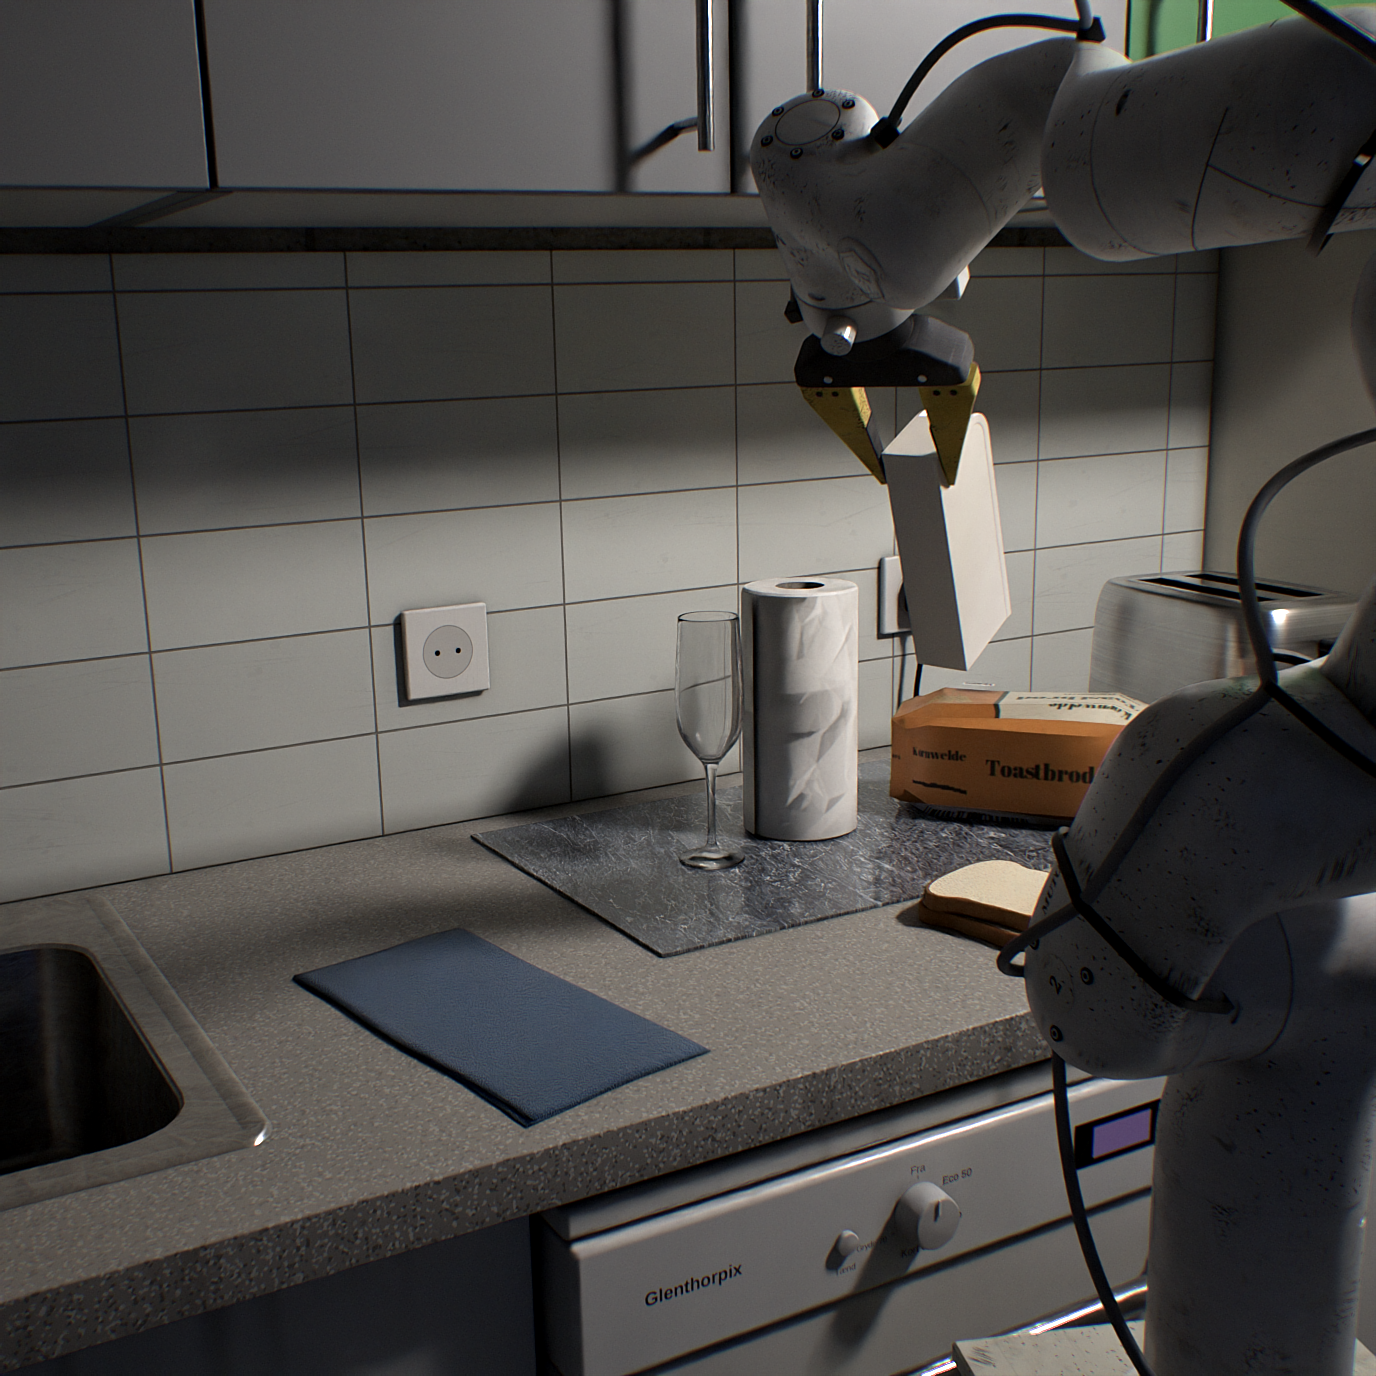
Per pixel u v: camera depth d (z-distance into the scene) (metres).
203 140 1.017
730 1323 1.020
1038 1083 1.118
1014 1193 1.119
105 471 1.343
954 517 1.128
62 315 1.304
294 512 1.425
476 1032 1.077
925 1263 1.092
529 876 1.397
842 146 0.874
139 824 1.415
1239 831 0.603
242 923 1.307
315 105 1.045
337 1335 0.935
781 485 1.659
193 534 1.388
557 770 1.601
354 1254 0.883
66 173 0.984
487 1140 0.939
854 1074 1.029
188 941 1.271
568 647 1.579
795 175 0.880
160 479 1.366
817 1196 1.034
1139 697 1.610
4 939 1.282
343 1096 1.000
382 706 1.500
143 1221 0.864
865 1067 1.032
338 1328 0.934
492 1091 0.992
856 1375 1.087
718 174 1.191
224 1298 0.852
